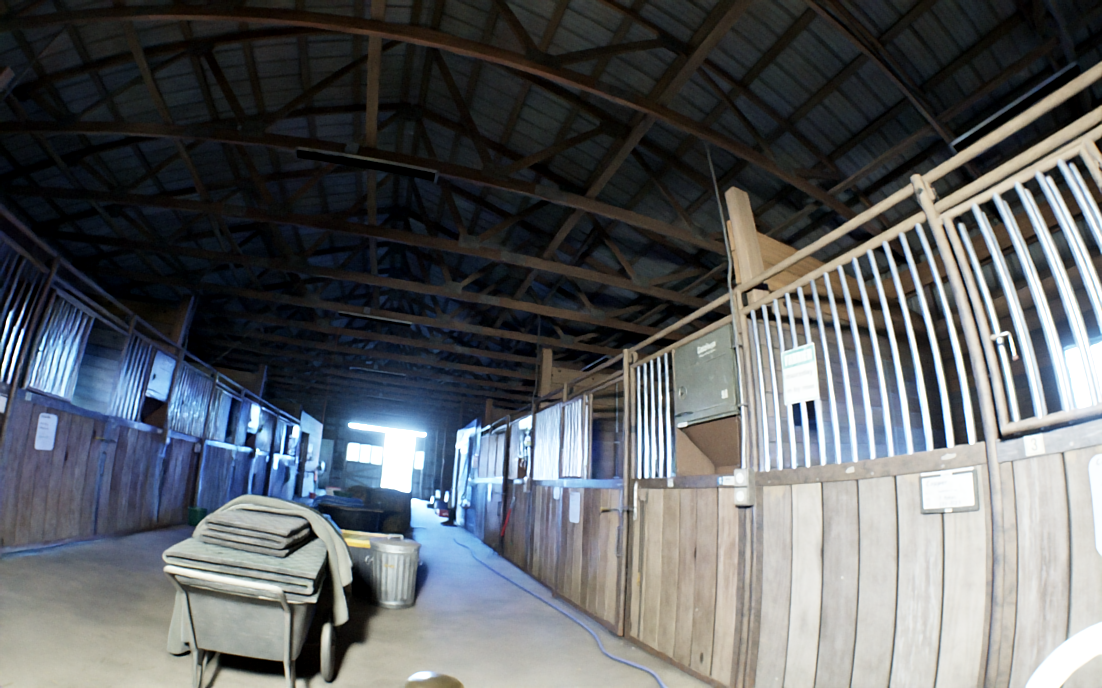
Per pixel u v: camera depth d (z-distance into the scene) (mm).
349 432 17772
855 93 2835
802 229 4504
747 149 2834
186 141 3829
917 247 3858
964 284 1026
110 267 5119
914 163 3043
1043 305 691
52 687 611
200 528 1539
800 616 1420
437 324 6606
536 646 2433
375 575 3003
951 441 1018
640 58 3469
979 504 869
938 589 915
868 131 3050
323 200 6096
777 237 4660
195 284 5271
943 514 989
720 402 2237
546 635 2659
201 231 5540
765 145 2990
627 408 3139
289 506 1813
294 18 1756
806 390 1690
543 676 1965
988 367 848
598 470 5558
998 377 808
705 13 2828
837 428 1507
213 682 1197
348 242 7613
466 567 4909
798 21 2513
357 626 2386
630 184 5018
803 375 1719
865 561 1222
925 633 898
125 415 3100
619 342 8800
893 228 1315
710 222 5064
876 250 4218
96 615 1250
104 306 3665
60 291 1839
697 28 2985
